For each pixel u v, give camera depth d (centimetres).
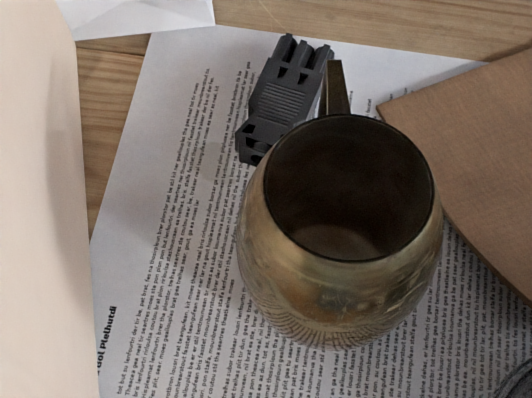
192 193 48.7
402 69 53.1
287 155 41.2
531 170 48.9
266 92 49.9
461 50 54.0
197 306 45.3
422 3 55.9
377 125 37.6
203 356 44.0
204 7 52.8
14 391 29.9
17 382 30.3
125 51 54.0
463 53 53.9
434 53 53.9
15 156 34.8
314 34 54.5
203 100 51.8
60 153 43.3
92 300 45.1
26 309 32.5
